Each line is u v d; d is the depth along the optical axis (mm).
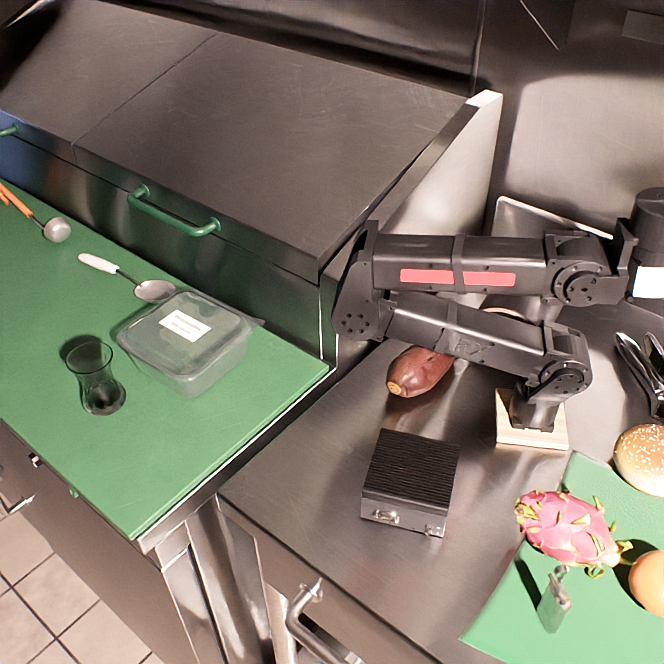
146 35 1335
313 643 737
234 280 1027
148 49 1297
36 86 1295
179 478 811
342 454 835
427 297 778
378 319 742
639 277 657
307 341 984
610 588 689
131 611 1228
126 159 1080
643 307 1033
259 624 1176
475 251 696
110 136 1131
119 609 1330
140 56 1285
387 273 716
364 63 1180
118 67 1275
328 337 942
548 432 840
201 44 1269
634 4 841
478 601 685
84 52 1343
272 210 936
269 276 957
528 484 794
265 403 903
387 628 670
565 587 692
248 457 880
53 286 1113
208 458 834
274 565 822
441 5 1021
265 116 1079
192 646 1006
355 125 1020
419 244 714
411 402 899
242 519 778
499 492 786
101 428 874
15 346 1000
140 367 961
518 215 1096
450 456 758
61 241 1194
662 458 756
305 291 918
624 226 660
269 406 898
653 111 899
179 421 881
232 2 1307
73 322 1040
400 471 744
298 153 1004
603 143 972
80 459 836
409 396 877
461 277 699
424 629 664
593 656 636
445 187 994
